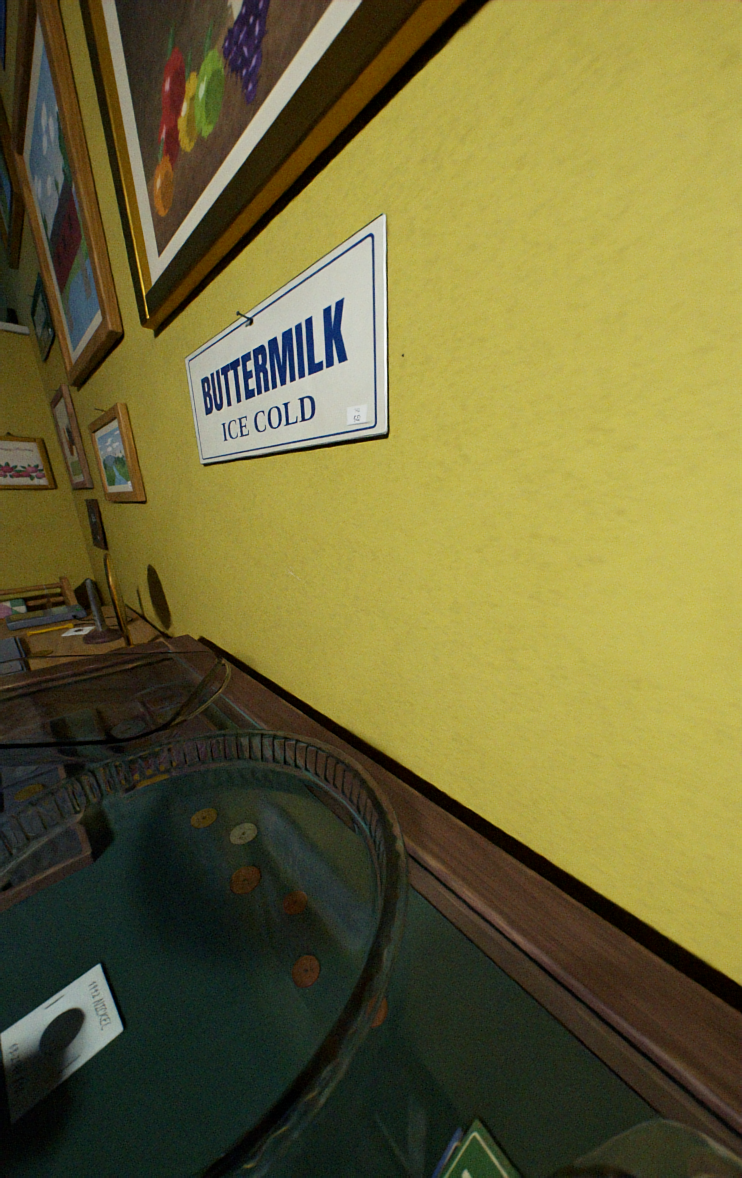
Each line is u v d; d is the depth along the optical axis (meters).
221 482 0.528
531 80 0.183
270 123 0.296
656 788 0.219
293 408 0.365
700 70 0.146
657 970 0.202
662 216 0.163
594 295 0.185
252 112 0.307
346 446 0.334
